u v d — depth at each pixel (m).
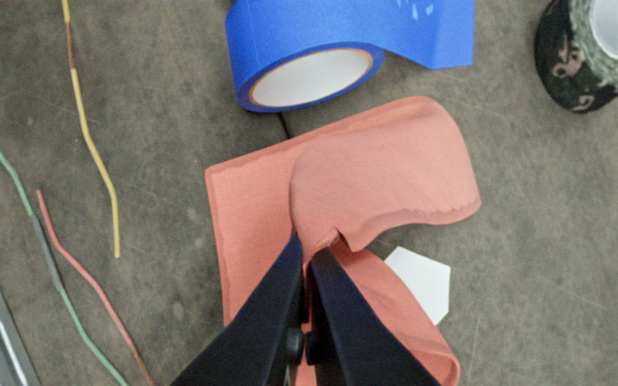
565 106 0.268
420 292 0.274
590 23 0.224
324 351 0.099
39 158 0.310
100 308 0.300
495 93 0.278
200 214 0.295
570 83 0.246
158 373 0.294
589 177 0.269
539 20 0.277
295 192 0.140
